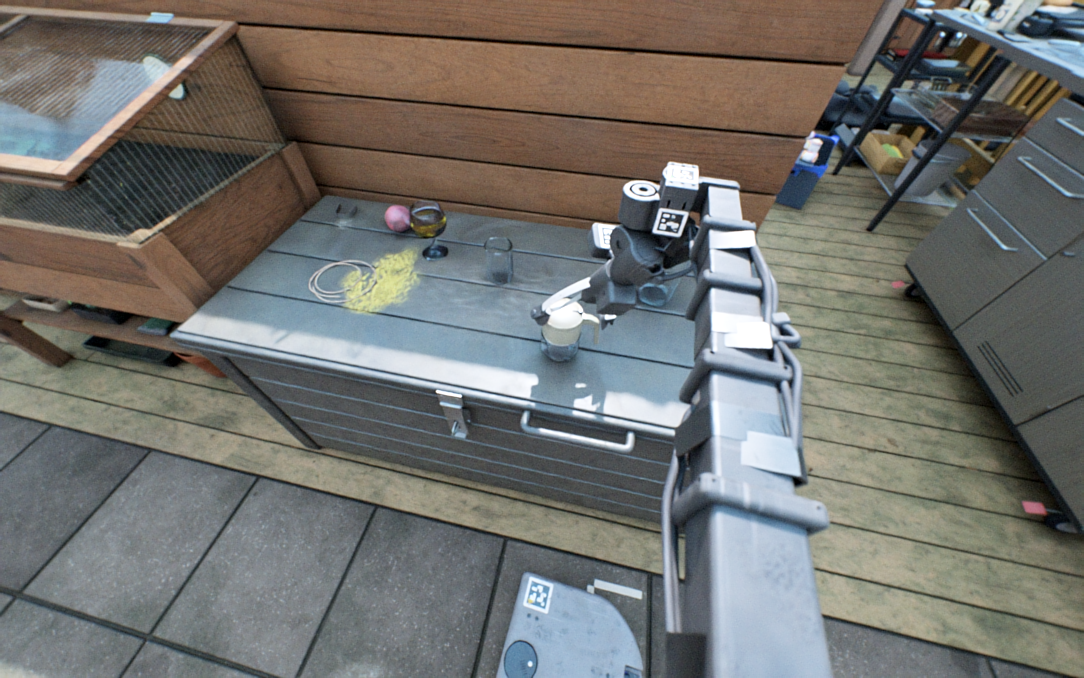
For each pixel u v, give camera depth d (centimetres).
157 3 96.3
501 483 116.4
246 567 107.7
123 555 109.4
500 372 76.0
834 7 71.3
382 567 108.0
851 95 278.3
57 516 116.0
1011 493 123.0
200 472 125.2
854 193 246.8
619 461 85.9
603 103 91.6
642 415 70.0
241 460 127.8
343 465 127.0
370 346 80.1
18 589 103.9
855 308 177.8
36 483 122.3
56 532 113.1
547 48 85.8
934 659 96.0
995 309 133.3
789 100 83.4
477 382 74.4
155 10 97.7
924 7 231.5
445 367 76.7
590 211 114.1
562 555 110.4
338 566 108.1
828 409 142.6
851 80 399.3
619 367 77.1
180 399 142.9
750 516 18.3
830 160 277.6
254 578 106.0
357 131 110.8
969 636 99.0
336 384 87.5
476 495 121.1
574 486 104.5
